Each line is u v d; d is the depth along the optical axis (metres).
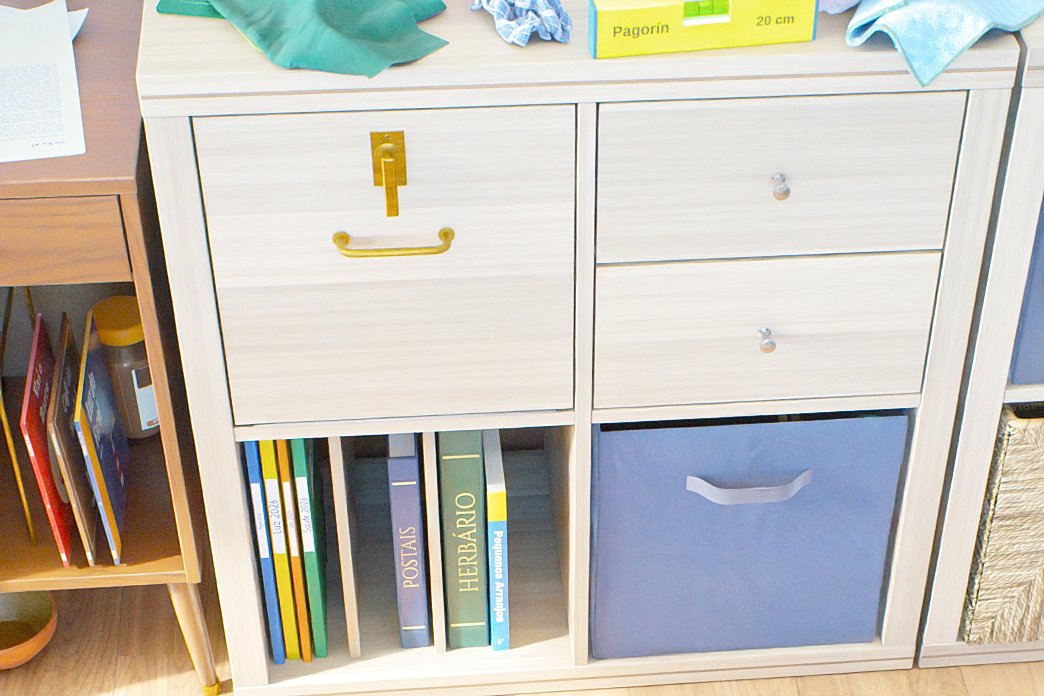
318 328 1.905
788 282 1.929
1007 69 1.793
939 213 1.894
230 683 2.280
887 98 1.803
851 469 2.114
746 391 2.016
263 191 1.796
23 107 1.864
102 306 2.197
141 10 2.006
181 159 1.763
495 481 2.121
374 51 1.713
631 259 1.891
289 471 2.065
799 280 1.929
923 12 1.750
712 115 1.794
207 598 2.377
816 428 2.066
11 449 2.059
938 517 2.195
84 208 1.810
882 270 1.932
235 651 2.183
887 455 2.102
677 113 1.789
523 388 1.981
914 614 2.262
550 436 2.394
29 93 1.881
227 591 2.121
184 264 1.838
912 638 2.289
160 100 1.721
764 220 1.877
